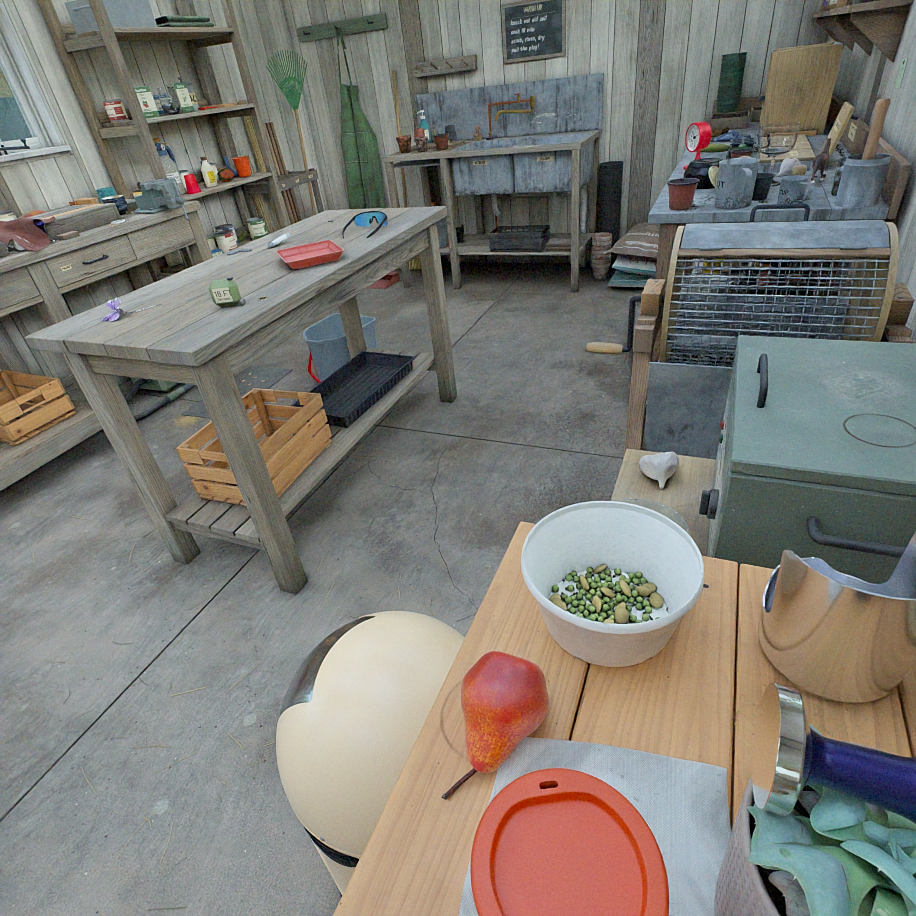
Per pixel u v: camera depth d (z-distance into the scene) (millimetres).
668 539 527
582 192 3888
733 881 298
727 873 311
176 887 1151
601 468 2141
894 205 1513
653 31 3335
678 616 442
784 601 428
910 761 259
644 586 539
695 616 529
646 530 545
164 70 3285
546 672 497
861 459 627
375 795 700
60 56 2765
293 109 3853
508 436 2394
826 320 1324
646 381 1306
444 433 2468
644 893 278
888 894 254
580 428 2384
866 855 251
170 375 1431
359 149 4290
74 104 2871
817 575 387
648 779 415
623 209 3920
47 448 2380
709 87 3379
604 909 276
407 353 2670
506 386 2764
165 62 3284
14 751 1440
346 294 1820
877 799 256
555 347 3071
